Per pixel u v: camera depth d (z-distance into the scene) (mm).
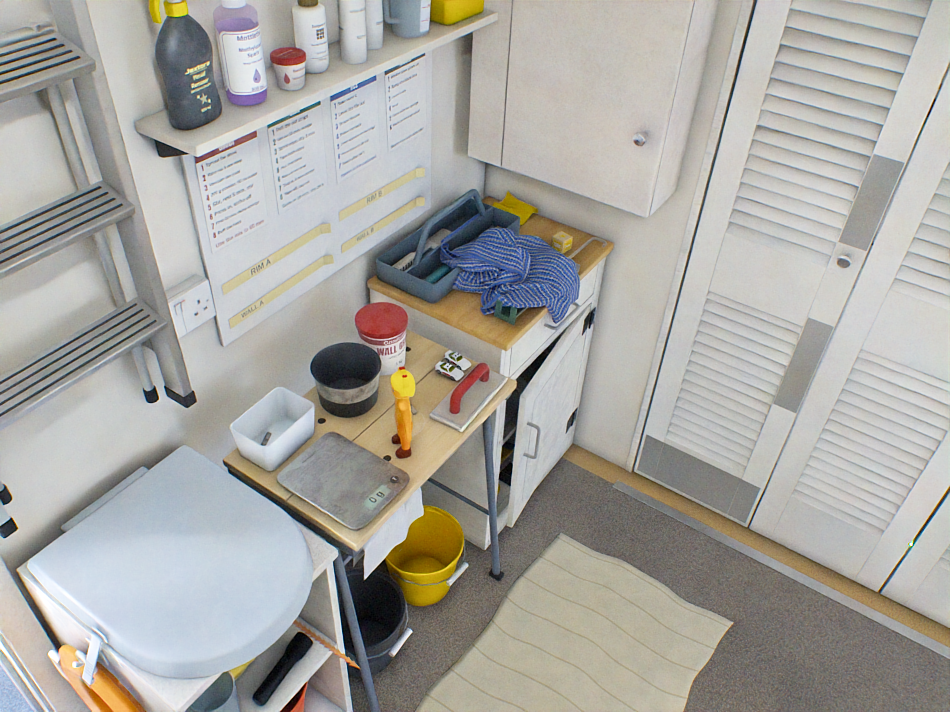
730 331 2123
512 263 1937
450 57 1925
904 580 2209
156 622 1294
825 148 1725
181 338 1552
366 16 1503
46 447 1383
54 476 1424
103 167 1178
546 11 1733
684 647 2146
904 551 2157
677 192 1977
